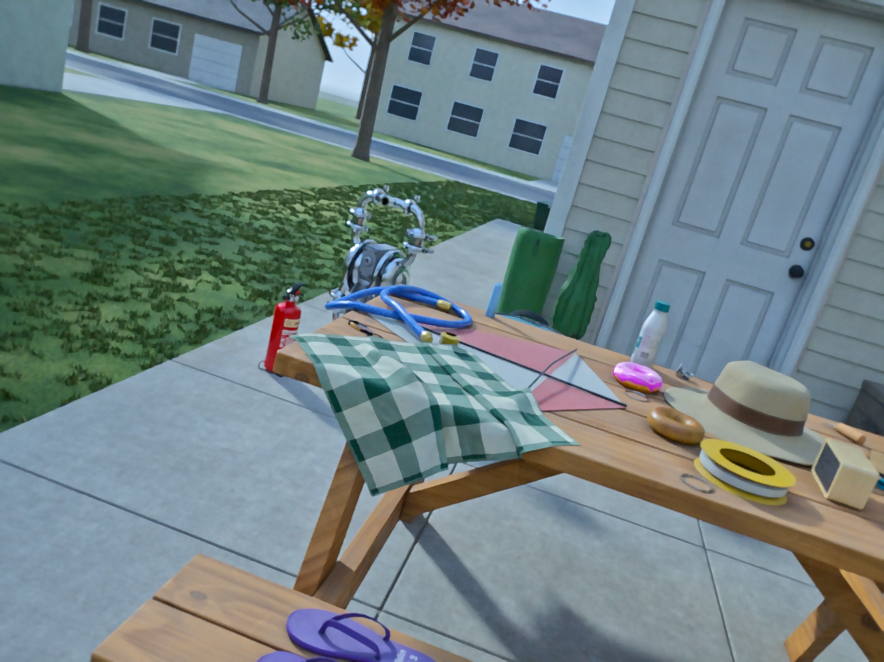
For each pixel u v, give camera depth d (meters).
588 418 1.246
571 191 3.532
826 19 3.261
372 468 1.161
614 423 1.257
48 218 4.358
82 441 2.122
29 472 1.922
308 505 2.117
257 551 1.851
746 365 1.446
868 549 1.030
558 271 3.638
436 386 1.193
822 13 3.259
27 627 1.431
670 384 1.612
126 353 2.758
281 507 2.070
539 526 2.363
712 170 3.506
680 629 2.019
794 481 1.119
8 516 1.726
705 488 1.085
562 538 2.328
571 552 2.259
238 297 3.856
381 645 1.004
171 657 0.900
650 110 3.383
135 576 1.647
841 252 3.308
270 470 2.249
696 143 3.494
